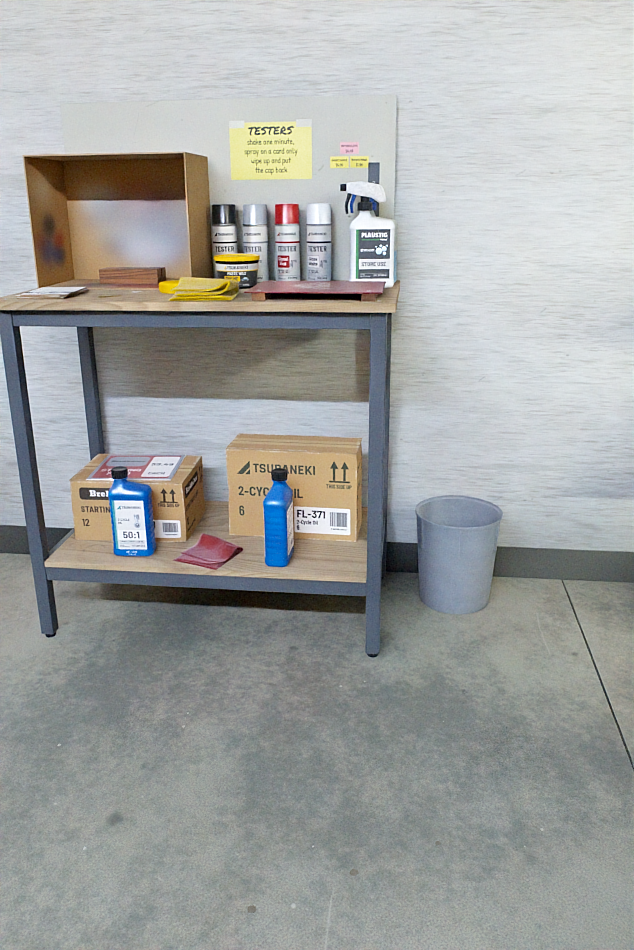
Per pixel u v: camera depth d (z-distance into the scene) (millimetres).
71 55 2044
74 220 2139
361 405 2257
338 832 1419
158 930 1227
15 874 1331
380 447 1778
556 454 2235
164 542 2091
